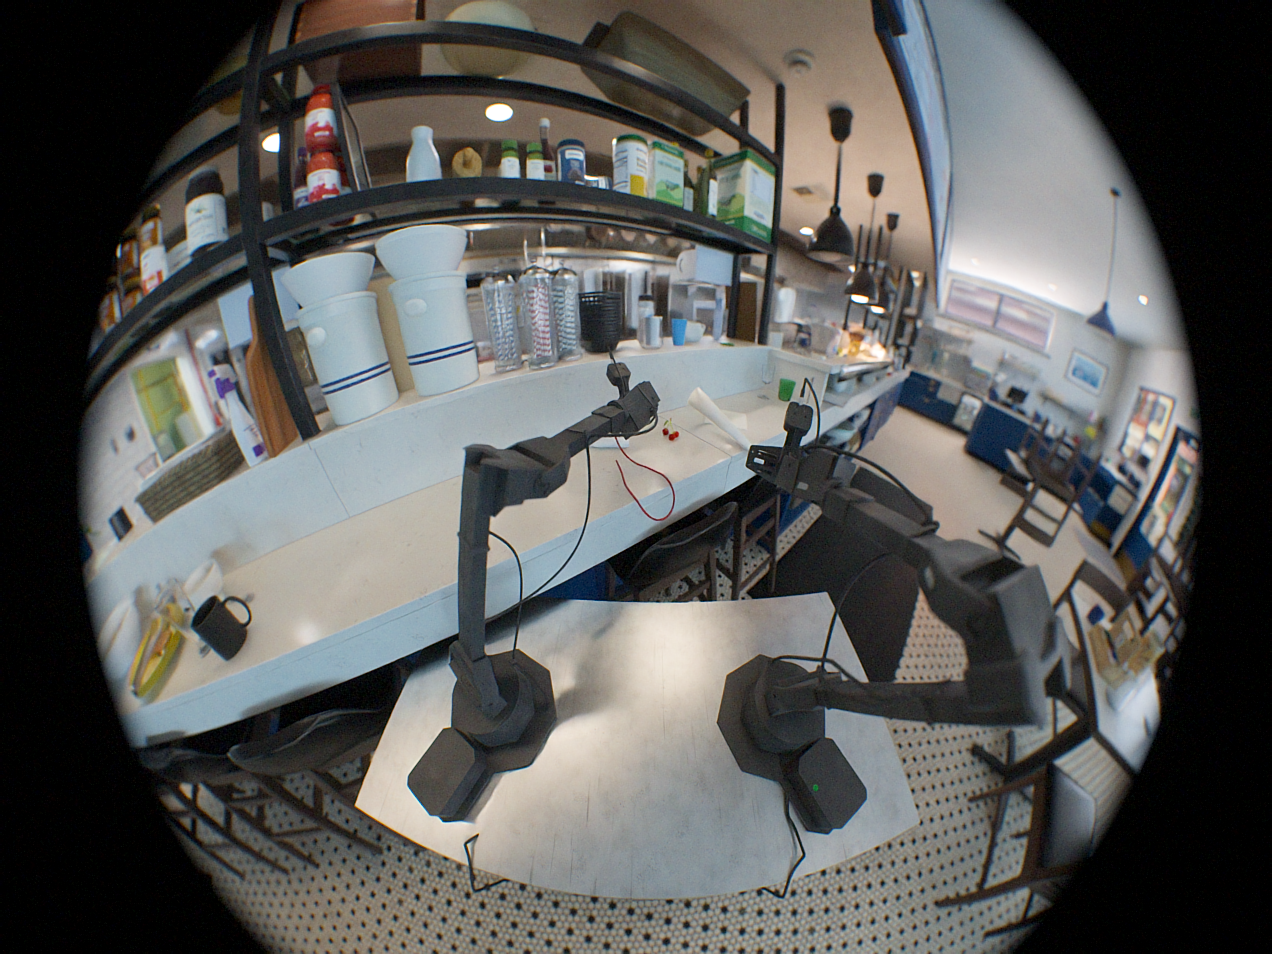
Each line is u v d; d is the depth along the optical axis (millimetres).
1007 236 1269
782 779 293
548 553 522
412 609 377
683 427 936
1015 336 2529
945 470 2560
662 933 359
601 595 1197
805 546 1689
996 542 1459
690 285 3839
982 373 3152
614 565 795
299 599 318
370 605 348
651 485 654
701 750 350
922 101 304
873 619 1197
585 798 293
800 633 502
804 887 407
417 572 420
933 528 165
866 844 188
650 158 695
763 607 563
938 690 123
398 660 574
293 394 355
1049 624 62
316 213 247
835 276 4700
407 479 600
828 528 1819
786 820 249
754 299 1276
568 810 277
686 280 1309
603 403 882
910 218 1346
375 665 363
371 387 476
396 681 480
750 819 260
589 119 994
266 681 209
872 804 231
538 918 372
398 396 581
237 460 321
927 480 2360
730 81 524
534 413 756
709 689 431
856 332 1499
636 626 539
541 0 281
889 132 637
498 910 366
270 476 354
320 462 437
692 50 418
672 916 401
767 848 224
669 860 227
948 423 3929
